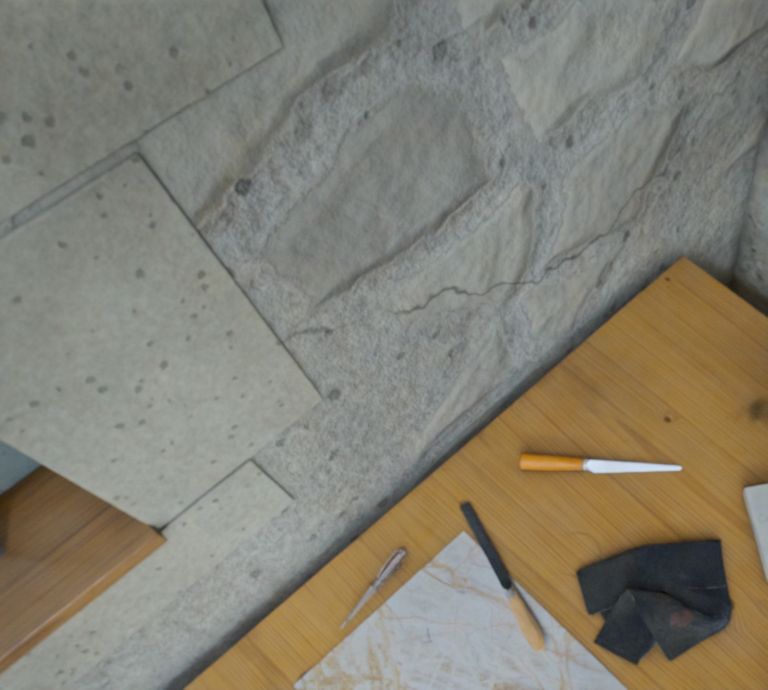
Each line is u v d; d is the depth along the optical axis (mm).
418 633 1040
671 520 1105
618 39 849
